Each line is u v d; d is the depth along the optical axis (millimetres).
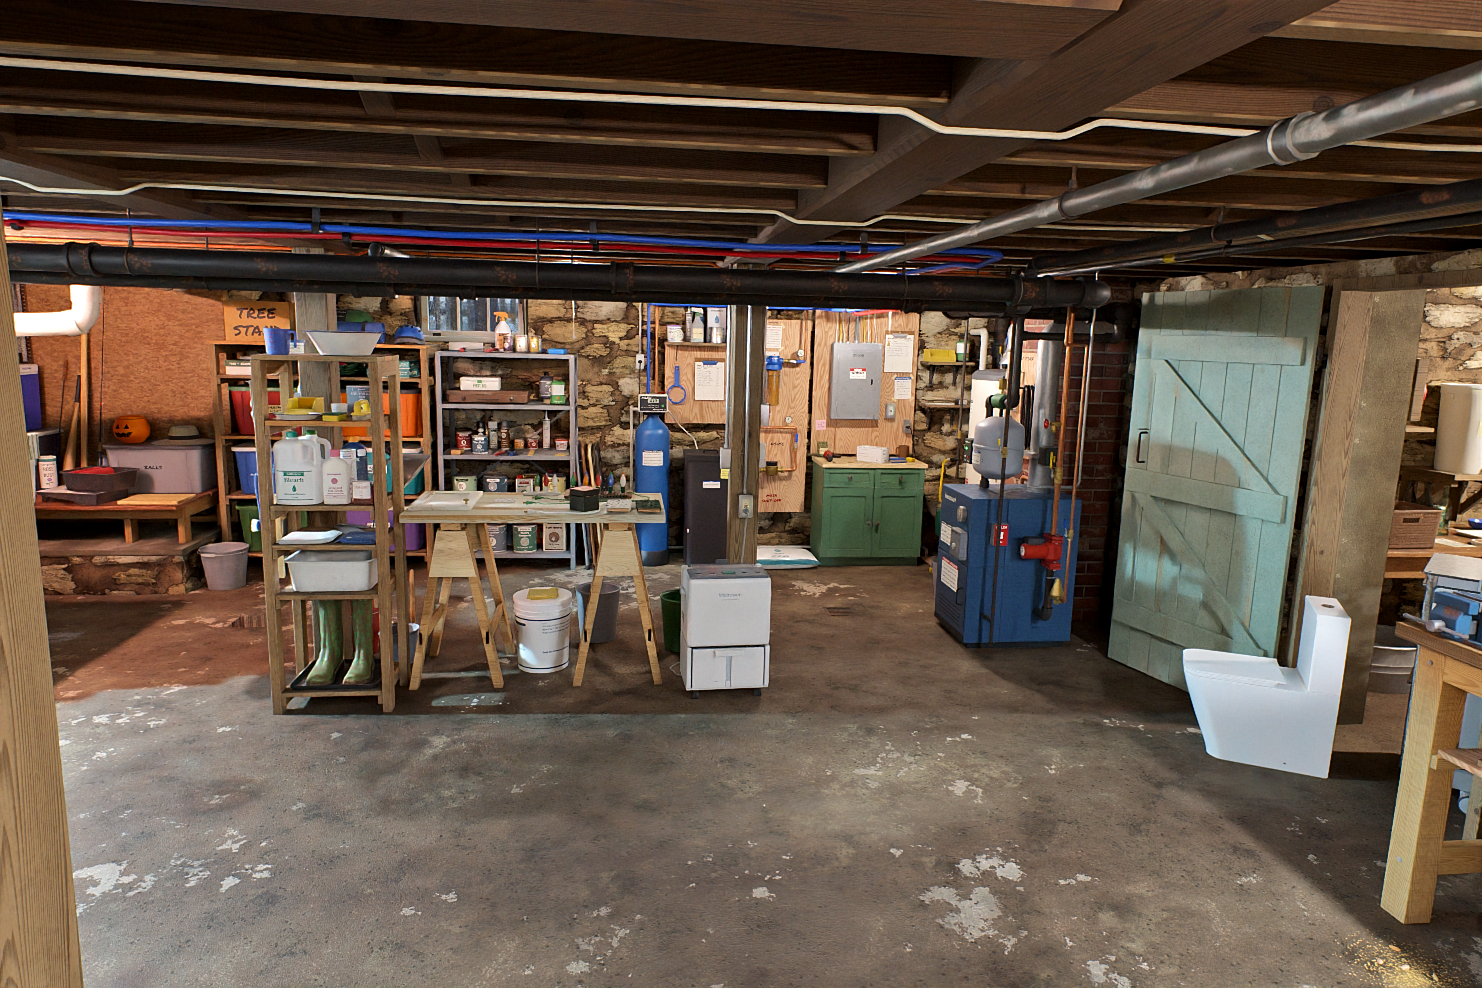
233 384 6446
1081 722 4180
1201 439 4403
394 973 2456
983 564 5035
